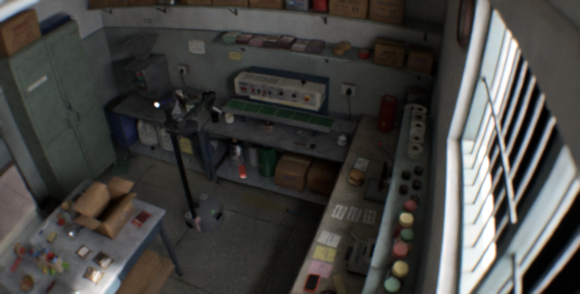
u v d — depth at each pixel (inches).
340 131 130.96
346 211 95.85
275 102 128.57
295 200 145.08
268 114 133.33
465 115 56.87
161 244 128.37
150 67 141.29
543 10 17.59
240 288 114.05
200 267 120.64
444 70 84.55
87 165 145.72
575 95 13.70
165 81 153.45
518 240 24.04
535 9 19.18
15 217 136.17
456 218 46.34
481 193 47.31
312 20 118.34
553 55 17.00
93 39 150.77
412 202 64.56
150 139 165.16
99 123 148.06
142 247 93.59
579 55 12.53
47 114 118.45
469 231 42.16
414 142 83.92
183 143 157.33
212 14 130.91
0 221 133.51
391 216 68.77
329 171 134.99
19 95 104.30
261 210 141.37
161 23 141.93
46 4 118.32
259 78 128.47
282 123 135.82
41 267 79.78
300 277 80.39
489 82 49.89
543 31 18.80
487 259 40.35
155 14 140.13
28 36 101.95
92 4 135.43
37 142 118.24
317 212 139.69
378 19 99.46
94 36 150.82
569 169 18.83
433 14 100.59
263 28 127.09
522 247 24.25
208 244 128.63
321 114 132.13
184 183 118.94
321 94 120.79
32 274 78.52
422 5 100.35
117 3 130.58
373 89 125.37
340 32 117.22
